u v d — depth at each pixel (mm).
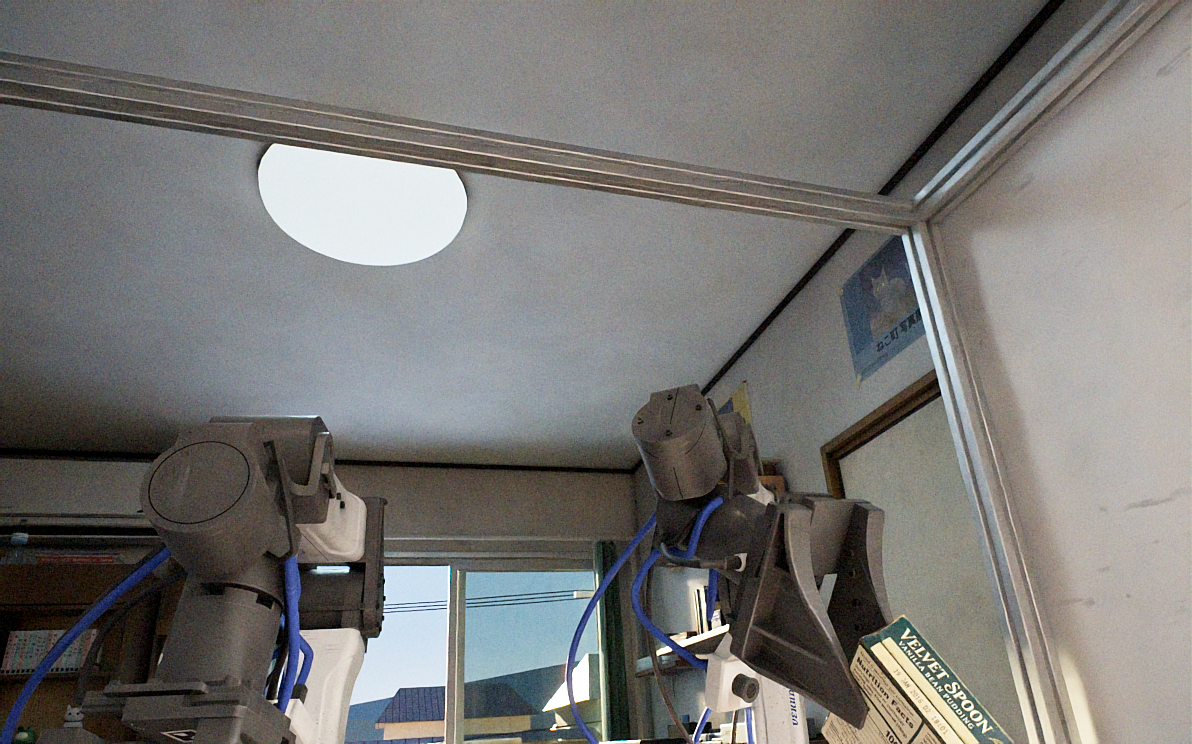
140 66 1527
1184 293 815
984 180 1090
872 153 1890
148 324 2411
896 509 1933
